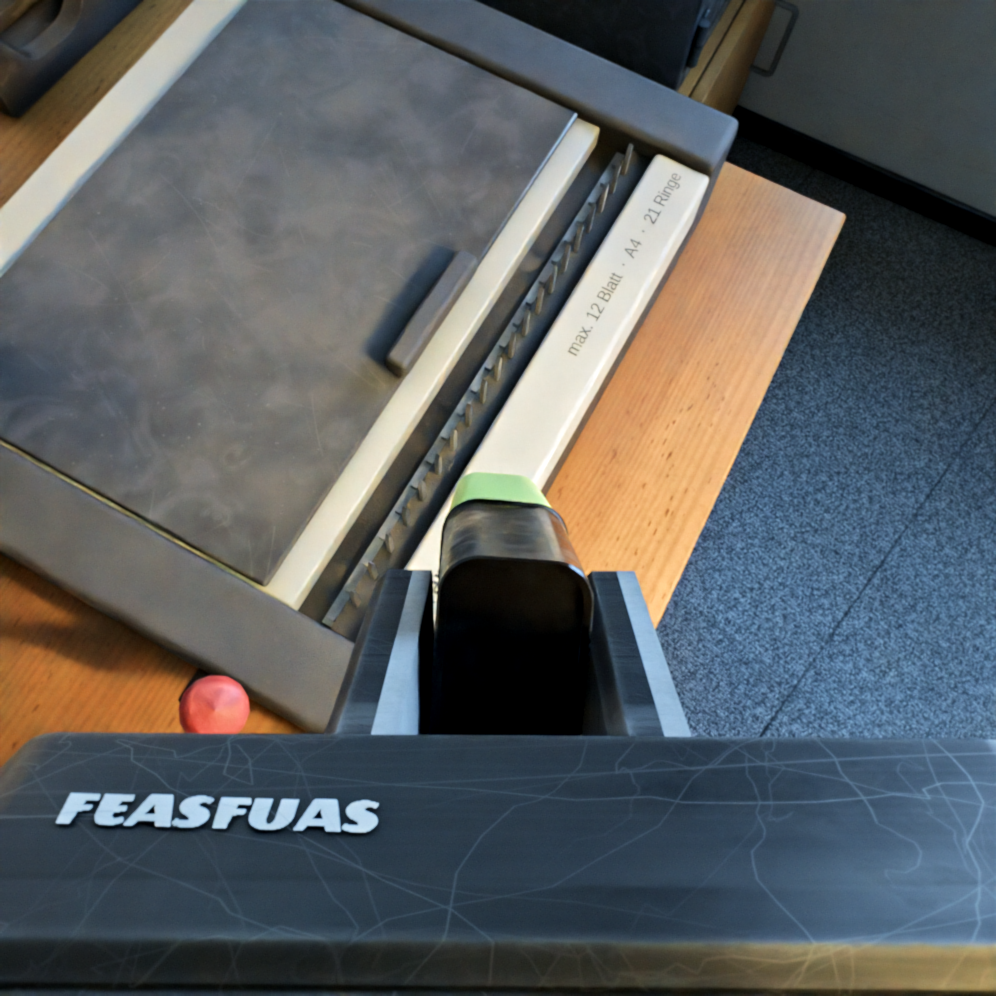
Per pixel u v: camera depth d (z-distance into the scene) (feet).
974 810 0.243
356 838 0.233
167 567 1.232
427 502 1.328
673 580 1.579
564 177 1.524
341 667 1.198
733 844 0.232
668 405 1.697
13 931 0.208
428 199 1.474
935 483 4.785
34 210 1.446
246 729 1.454
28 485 1.262
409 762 0.259
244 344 1.364
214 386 1.337
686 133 1.542
